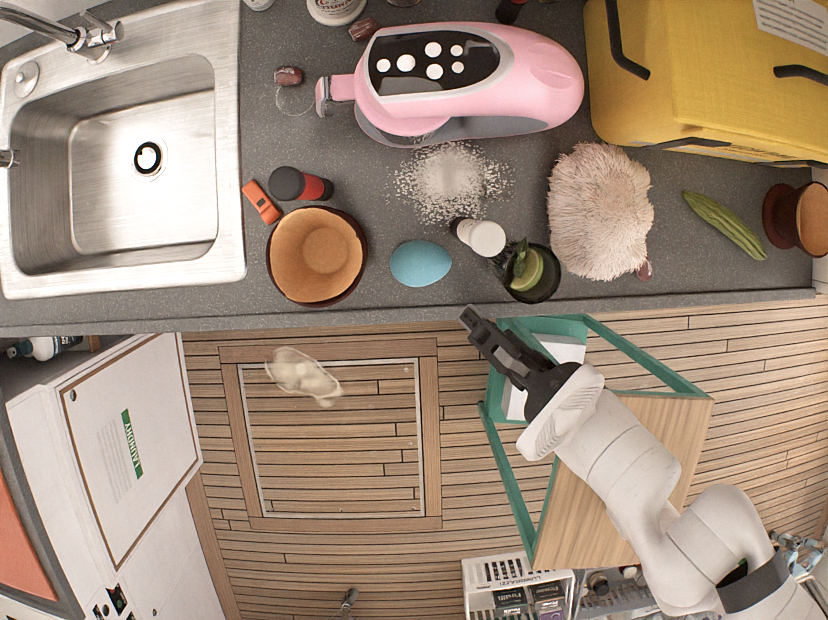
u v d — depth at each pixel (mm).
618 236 585
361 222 700
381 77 436
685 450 831
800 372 1721
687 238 705
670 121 472
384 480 1769
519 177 690
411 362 1691
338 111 672
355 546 1823
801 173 682
